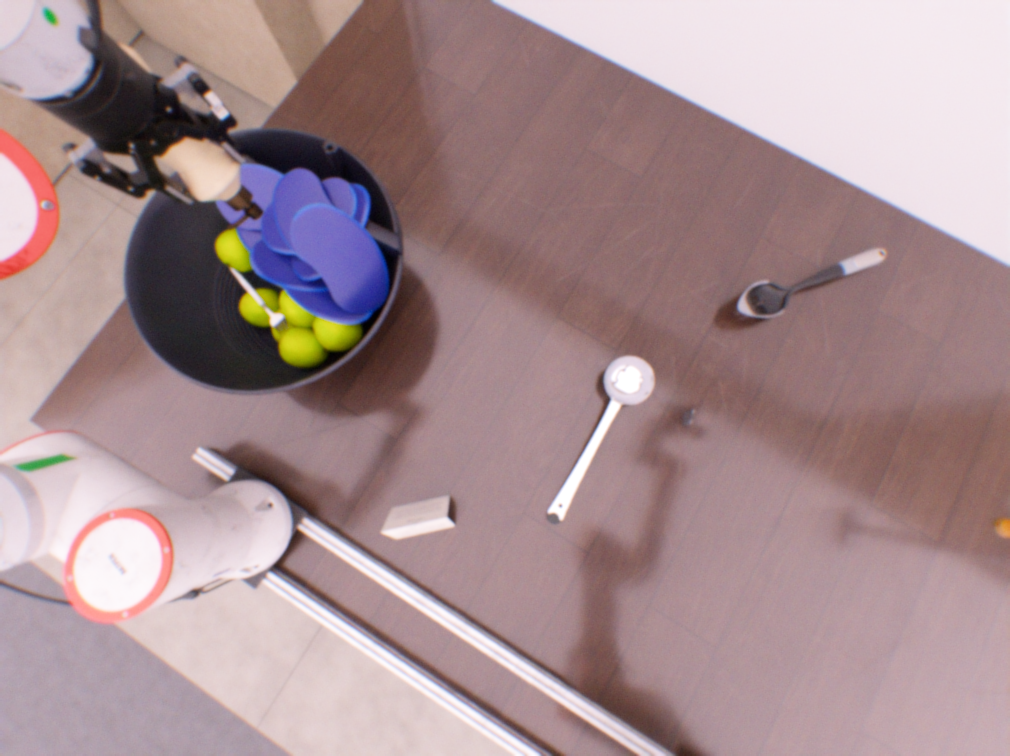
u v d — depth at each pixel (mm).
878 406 668
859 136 663
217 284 640
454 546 632
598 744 587
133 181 374
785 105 682
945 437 659
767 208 725
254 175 547
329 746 1351
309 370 615
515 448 656
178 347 548
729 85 702
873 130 645
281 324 604
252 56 1459
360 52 778
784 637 611
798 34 591
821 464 652
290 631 1409
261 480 648
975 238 701
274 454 655
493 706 596
